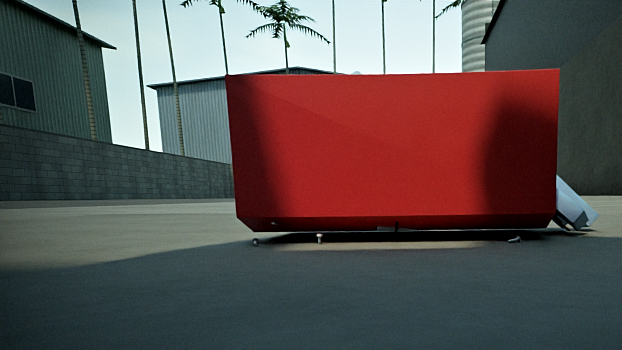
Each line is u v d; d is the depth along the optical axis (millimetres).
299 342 246
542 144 712
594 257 545
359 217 736
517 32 13962
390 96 709
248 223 761
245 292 378
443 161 718
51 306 346
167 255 630
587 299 334
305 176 726
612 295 346
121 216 1938
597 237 782
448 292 362
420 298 343
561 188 890
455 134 713
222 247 718
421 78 705
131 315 313
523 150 713
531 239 767
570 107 9395
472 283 398
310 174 726
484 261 526
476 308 311
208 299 355
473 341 242
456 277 427
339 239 821
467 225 772
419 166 720
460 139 714
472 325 271
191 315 309
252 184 730
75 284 431
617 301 327
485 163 717
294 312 309
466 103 708
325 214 732
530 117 708
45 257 630
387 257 573
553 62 10496
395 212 729
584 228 978
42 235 996
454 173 720
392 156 719
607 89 7668
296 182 728
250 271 483
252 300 348
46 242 840
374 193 726
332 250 656
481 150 715
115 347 248
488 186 721
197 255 624
